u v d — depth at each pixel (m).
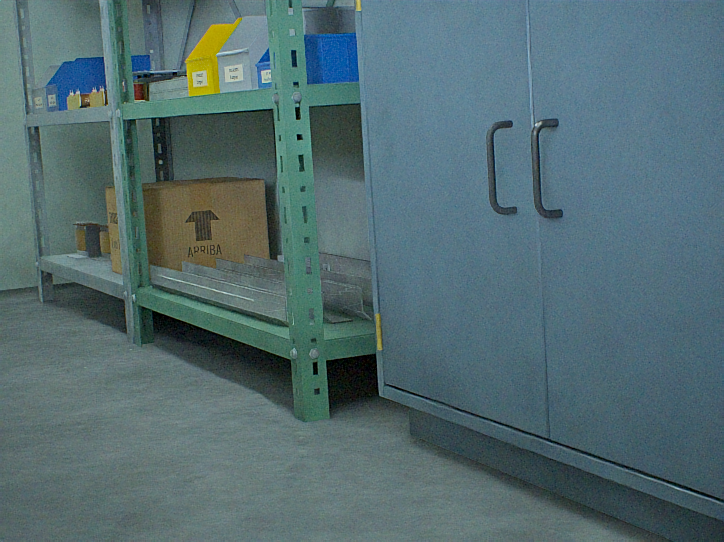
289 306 2.098
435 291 1.765
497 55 1.567
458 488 1.680
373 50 1.853
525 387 1.589
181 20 3.663
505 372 1.626
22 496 1.772
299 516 1.606
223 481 1.782
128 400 2.342
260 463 1.862
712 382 1.283
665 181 1.315
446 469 1.771
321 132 2.905
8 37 4.043
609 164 1.394
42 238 4.130
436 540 1.485
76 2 4.117
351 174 2.791
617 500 1.515
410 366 1.853
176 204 3.031
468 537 1.489
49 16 4.088
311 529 1.553
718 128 1.238
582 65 1.418
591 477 1.557
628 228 1.376
